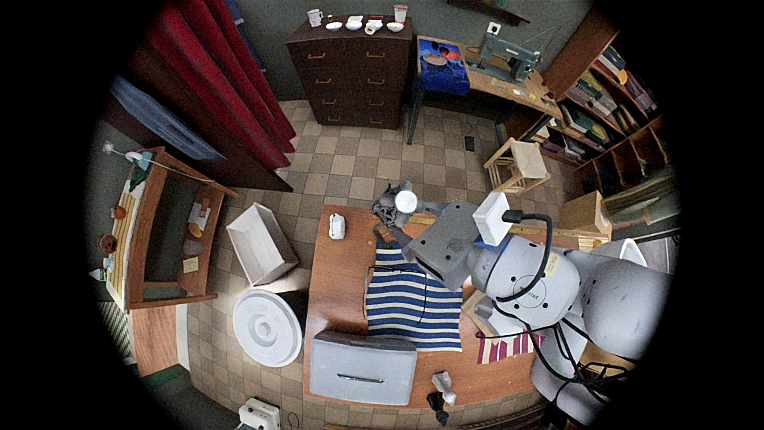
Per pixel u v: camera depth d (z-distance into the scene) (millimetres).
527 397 909
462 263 190
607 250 246
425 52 927
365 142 1593
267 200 1432
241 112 681
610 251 234
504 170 1545
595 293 82
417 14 853
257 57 1134
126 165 555
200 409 628
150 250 804
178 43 259
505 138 1658
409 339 410
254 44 1032
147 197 578
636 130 695
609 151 1018
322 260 468
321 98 1252
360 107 1335
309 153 1560
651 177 474
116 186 492
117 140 440
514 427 755
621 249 205
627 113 706
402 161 1542
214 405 769
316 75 1037
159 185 658
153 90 309
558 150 1460
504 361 379
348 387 305
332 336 371
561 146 1386
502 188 1294
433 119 1687
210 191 1276
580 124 1027
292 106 1739
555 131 1401
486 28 830
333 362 323
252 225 1356
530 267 128
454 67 885
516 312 131
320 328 416
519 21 666
